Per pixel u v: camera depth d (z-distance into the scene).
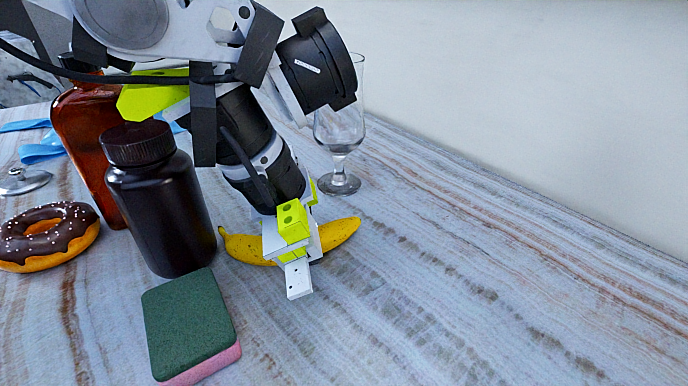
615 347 0.293
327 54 0.226
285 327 0.308
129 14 0.165
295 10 1.033
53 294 0.337
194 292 0.302
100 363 0.279
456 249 0.394
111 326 0.308
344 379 0.269
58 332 0.302
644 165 0.451
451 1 0.599
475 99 0.627
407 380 0.269
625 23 0.417
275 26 0.192
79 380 0.268
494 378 0.271
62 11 0.163
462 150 0.692
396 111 0.816
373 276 0.359
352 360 0.282
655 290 0.345
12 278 0.354
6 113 0.741
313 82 0.231
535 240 0.408
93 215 0.396
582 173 0.518
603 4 0.428
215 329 0.271
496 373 0.274
